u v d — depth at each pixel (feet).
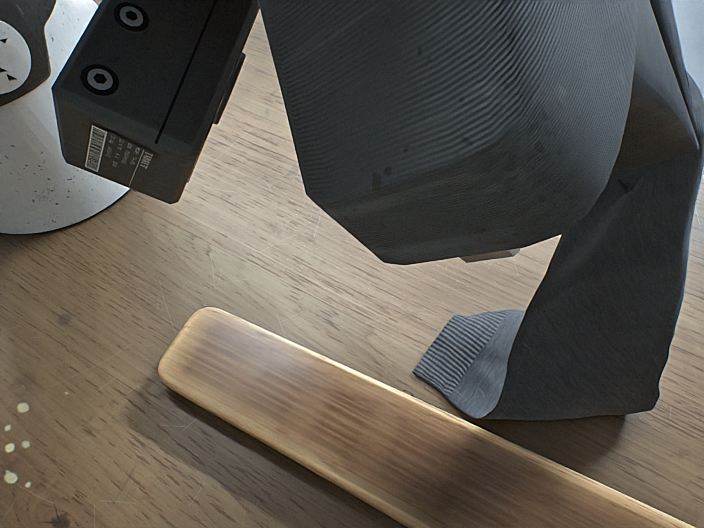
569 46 0.166
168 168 0.327
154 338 0.927
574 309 0.674
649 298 0.623
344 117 0.207
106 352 0.916
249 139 1.170
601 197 0.532
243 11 0.346
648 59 0.312
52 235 1.048
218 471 0.810
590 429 0.828
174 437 0.838
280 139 1.168
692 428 0.825
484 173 0.175
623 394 0.755
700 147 0.483
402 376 0.879
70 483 0.808
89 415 0.860
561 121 0.168
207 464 0.816
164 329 0.936
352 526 0.766
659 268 0.586
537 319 0.675
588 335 0.700
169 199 0.374
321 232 1.035
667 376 0.868
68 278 0.996
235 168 1.127
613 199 0.524
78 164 0.354
